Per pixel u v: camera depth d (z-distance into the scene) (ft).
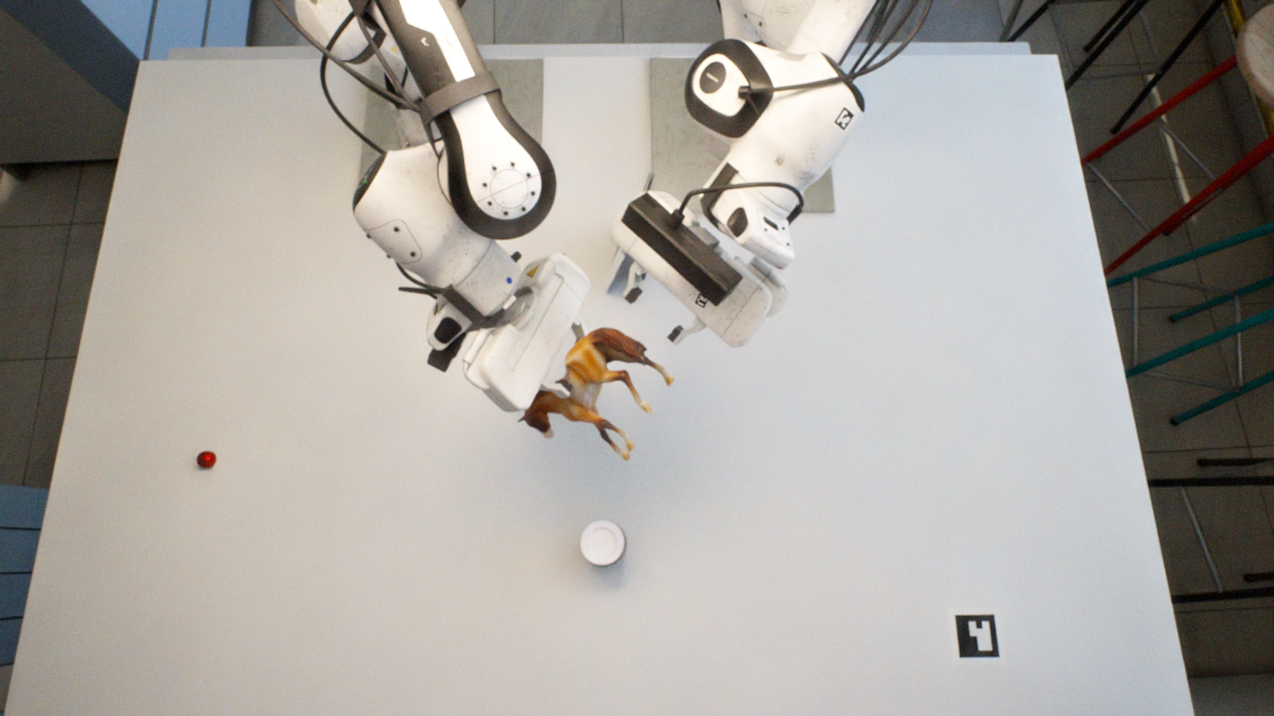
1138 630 3.398
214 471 3.559
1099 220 7.232
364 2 1.829
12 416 6.560
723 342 3.774
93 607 3.376
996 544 3.502
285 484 3.545
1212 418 6.677
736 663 3.340
